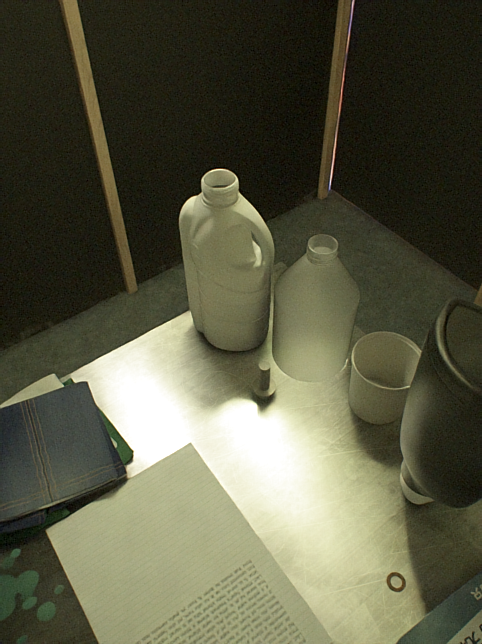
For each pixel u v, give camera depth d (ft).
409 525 2.297
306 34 7.146
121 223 7.054
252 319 2.710
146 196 7.163
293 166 8.539
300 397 2.711
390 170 8.141
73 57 5.504
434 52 6.683
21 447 2.431
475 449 1.703
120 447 2.521
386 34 7.121
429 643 1.827
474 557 2.212
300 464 2.480
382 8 6.992
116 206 6.846
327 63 7.672
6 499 2.274
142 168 6.861
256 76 7.067
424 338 7.351
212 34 6.329
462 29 6.267
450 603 1.904
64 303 7.417
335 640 2.025
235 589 2.138
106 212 6.934
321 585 2.148
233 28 6.446
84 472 2.378
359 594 2.126
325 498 2.376
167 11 5.845
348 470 2.459
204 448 2.535
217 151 7.430
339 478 2.435
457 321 1.765
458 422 1.680
